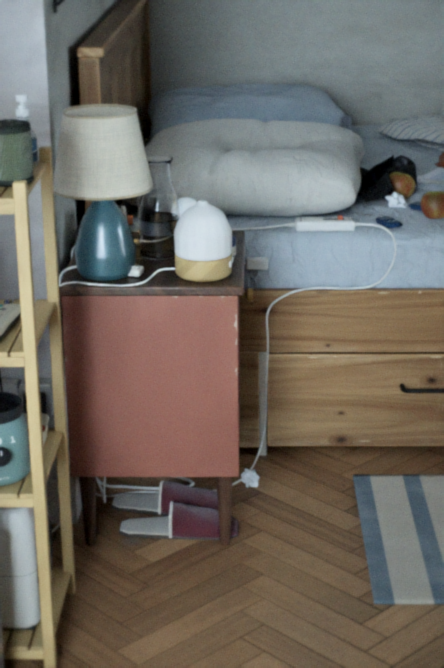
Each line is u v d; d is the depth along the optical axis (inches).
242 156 121.33
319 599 98.60
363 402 120.02
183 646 92.81
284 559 104.35
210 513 108.53
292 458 122.19
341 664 90.53
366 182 128.60
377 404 120.06
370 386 119.46
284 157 120.65
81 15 118.30
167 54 167.46
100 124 94.47
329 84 168.34
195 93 156.89
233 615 96.60
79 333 99.65
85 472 103.66
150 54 165.82
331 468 120.08
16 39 97.32
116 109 99.49
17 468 86.35
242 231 112.64
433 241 116.23
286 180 118.98
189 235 97.58
